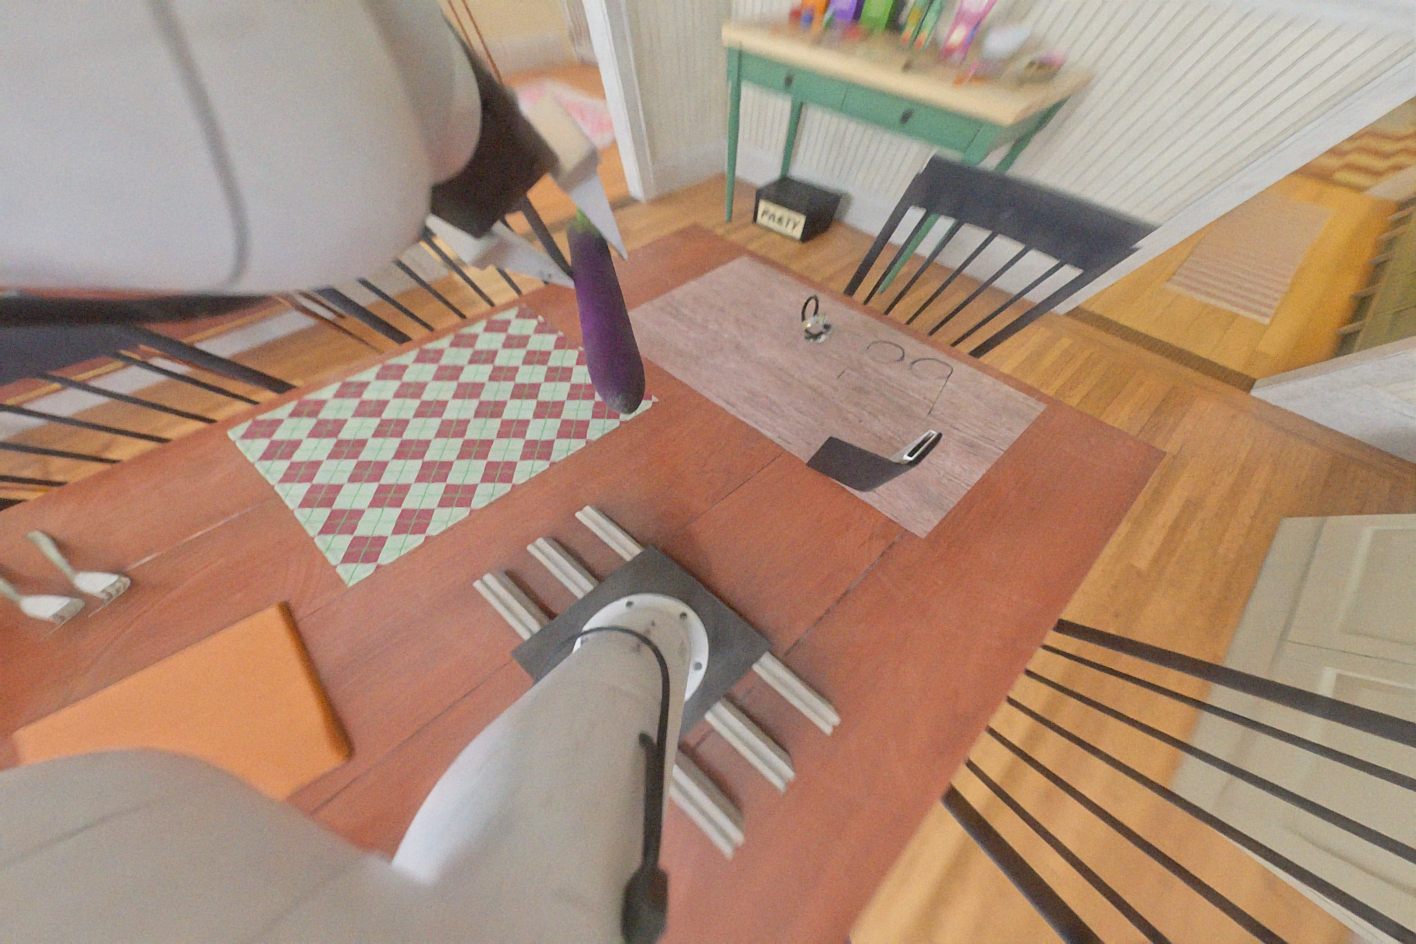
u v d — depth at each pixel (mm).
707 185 2036
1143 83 1002
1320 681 786
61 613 295
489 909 62
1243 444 1278
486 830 83
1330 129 882
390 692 278
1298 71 856
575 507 355
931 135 1055
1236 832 262
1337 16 781
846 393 436
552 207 1875
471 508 350
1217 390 1399
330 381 420
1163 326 1573
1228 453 1257
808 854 242
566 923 62
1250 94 916
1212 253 1857
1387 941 630
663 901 70
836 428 411
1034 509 370
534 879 68
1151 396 1373
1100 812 311
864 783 261
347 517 342
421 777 254
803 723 277
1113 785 807
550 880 68
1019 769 815
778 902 231
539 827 79
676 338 472
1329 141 895
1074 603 995
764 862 239
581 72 2820
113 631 291
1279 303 1679
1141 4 913
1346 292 1738
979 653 304
